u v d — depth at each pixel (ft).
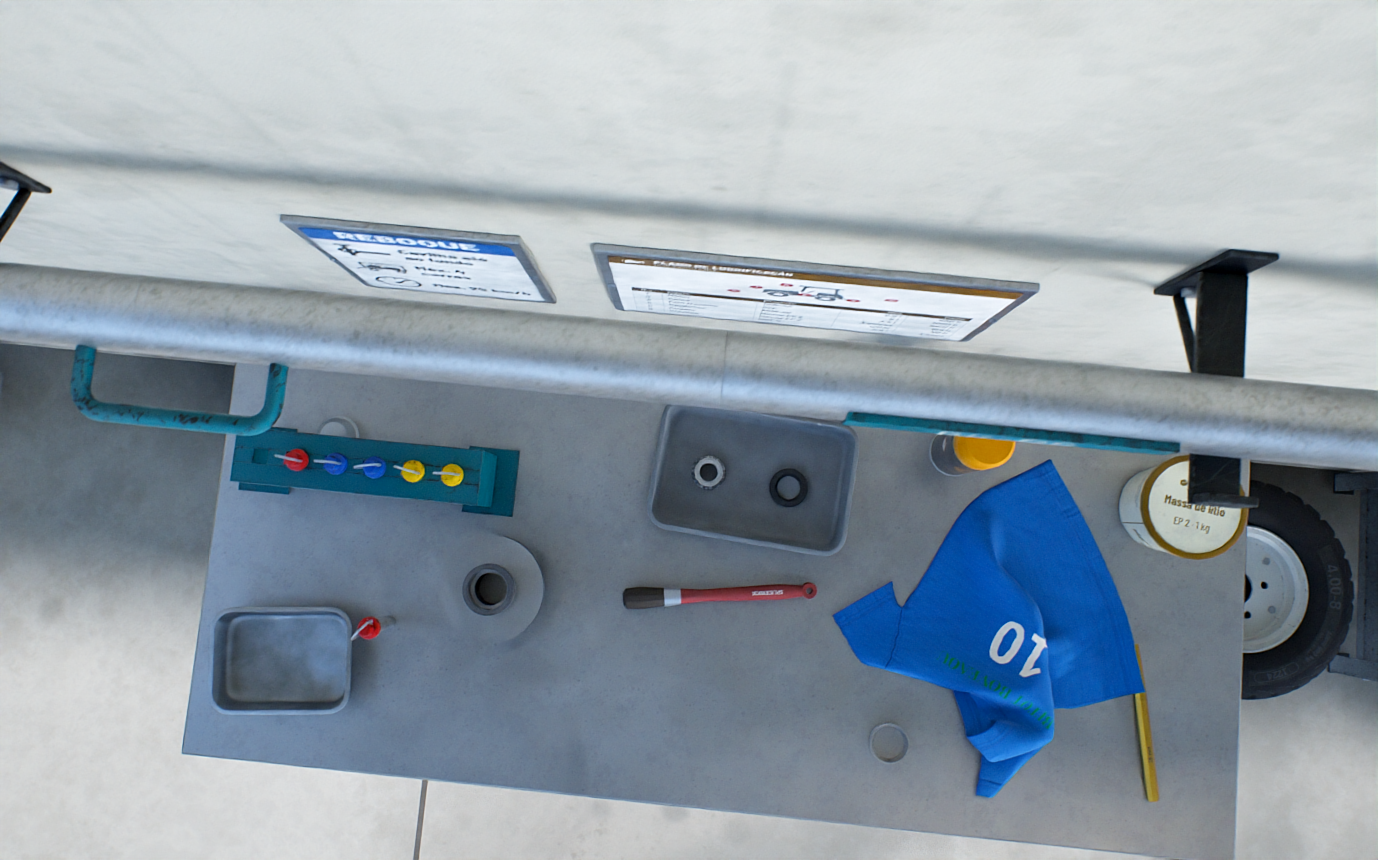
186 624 8.161
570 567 5.315
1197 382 3.067
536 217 3.499
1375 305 3.578
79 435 8.331
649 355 3.069
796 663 5.251
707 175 2.927
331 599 5.312
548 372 3.087
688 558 5.313
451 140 2.847
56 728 8.088
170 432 8.325
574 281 4.380
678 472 5.347
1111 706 5.211
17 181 3.597
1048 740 5.123
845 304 4.180
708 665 5.255
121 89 2.708
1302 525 7.418
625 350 3.072
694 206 3.216
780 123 2.513
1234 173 2.551
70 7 2.259
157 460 8.302
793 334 5.045
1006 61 2.094
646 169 2.926
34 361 8.399
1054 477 5.322
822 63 2.179
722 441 5.361
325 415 5.413
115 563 8.219
